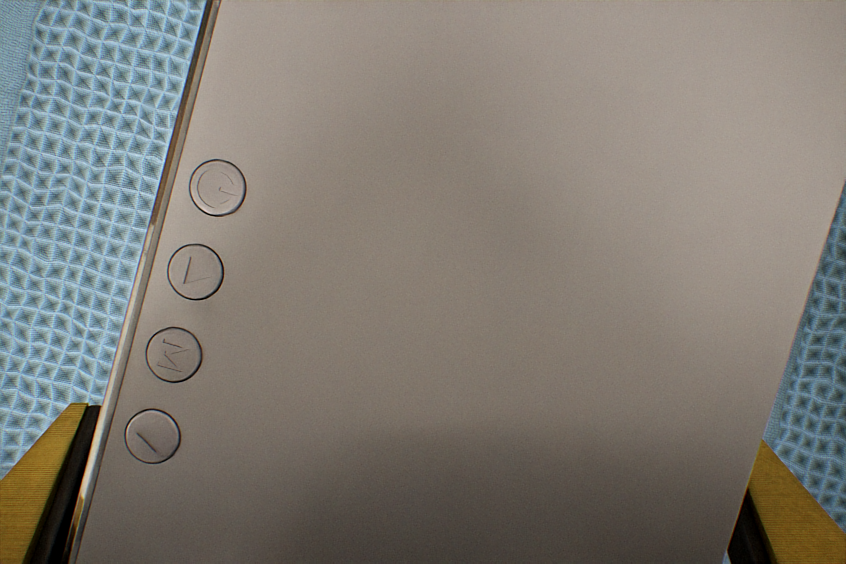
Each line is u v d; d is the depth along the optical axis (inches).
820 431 12.19
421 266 4.61
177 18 11.91
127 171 11.96
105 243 11.99
